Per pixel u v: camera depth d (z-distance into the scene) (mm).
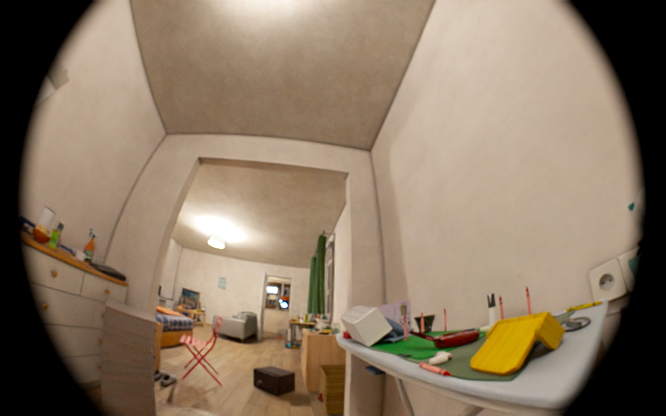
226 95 1403
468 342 264
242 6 739
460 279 628
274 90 1420
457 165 738
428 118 973
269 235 4055
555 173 268
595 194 141
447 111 794
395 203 1344
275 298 6976
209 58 1056
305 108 1594
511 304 356
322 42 1070
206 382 1041
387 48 1078
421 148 1052
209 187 2605
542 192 317
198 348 2016
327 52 1143
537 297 271
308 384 1429
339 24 940
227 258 5982
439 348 291
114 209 975
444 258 758
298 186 2580
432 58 860
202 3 620
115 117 789
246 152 1710
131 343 426
